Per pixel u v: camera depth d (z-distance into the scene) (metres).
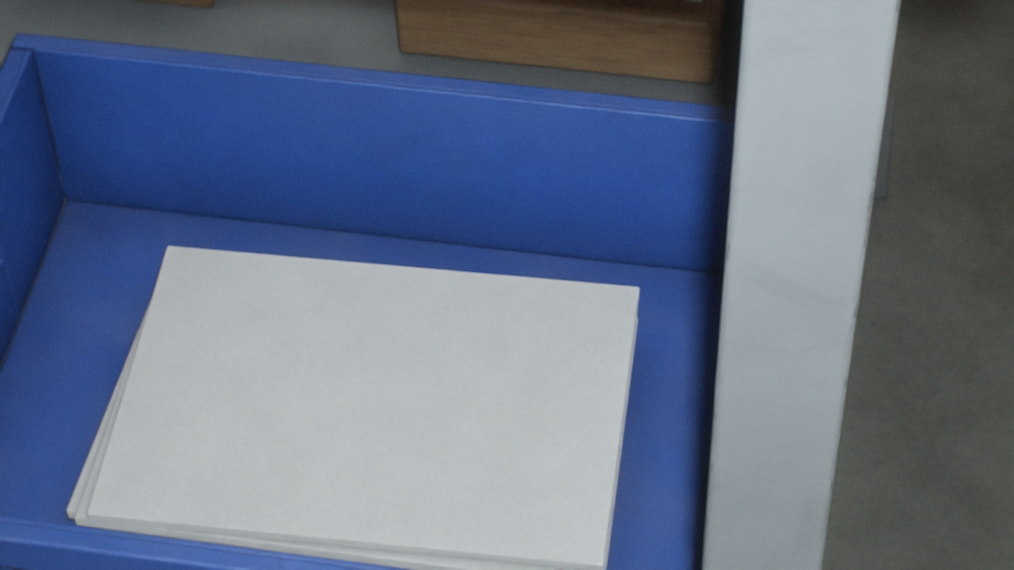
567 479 1.113
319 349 1.167
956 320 1.564
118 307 1.235
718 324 1.219
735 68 1.361
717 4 1.329
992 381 1.530
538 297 1.186
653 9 1.327
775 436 0.761
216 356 1.165
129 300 1.238
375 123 1.205
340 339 1.171
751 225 0.691
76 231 1.270
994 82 1.708
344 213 1.259
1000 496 1.471
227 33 1.388
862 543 1.451
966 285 1.583
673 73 1.350
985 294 1.578
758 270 0.705
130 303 1.236
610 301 1.183
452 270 1.247
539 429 1.132
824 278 0.703
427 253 1.255
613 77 1.358
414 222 1.255
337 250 1.257
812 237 0.691
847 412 1.516
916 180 1.646
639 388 1.193
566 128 1.185
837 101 0.650
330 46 1.380
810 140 0.662
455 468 1.118
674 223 1.222
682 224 1.222
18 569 1.043
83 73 1.214
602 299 1.184
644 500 1.148
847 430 1.507
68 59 1.208
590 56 1.351
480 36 1.353
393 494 1.109
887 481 1.480
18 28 1.395
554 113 1.179
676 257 1.241
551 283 1.192
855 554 1.445
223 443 1.131
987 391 1.525
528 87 1.182
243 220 1.273
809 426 0.754
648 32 1.330
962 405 1.518
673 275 1.242
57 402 1.195
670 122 1.170
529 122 1.186
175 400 1.148
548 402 1.143
